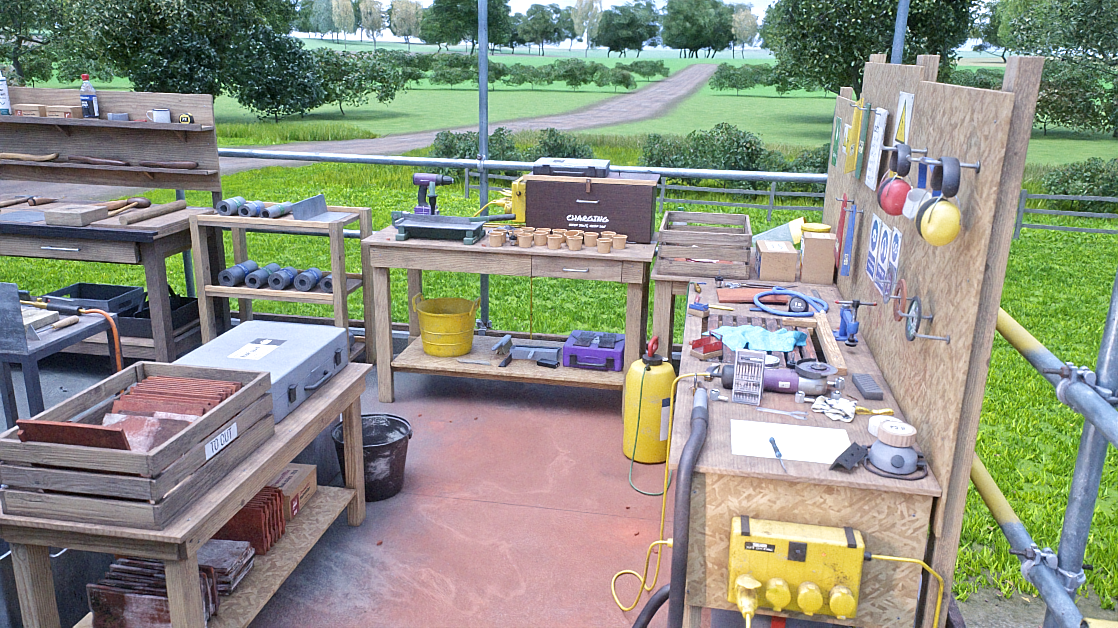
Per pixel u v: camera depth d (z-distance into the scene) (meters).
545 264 4.029
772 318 3.227
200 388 2.480
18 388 4.515
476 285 15.972
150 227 4.262
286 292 4.451
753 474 2.050
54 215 4.313
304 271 4.585
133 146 4.816
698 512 2.123
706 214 4.203
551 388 4.642
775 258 3.730
